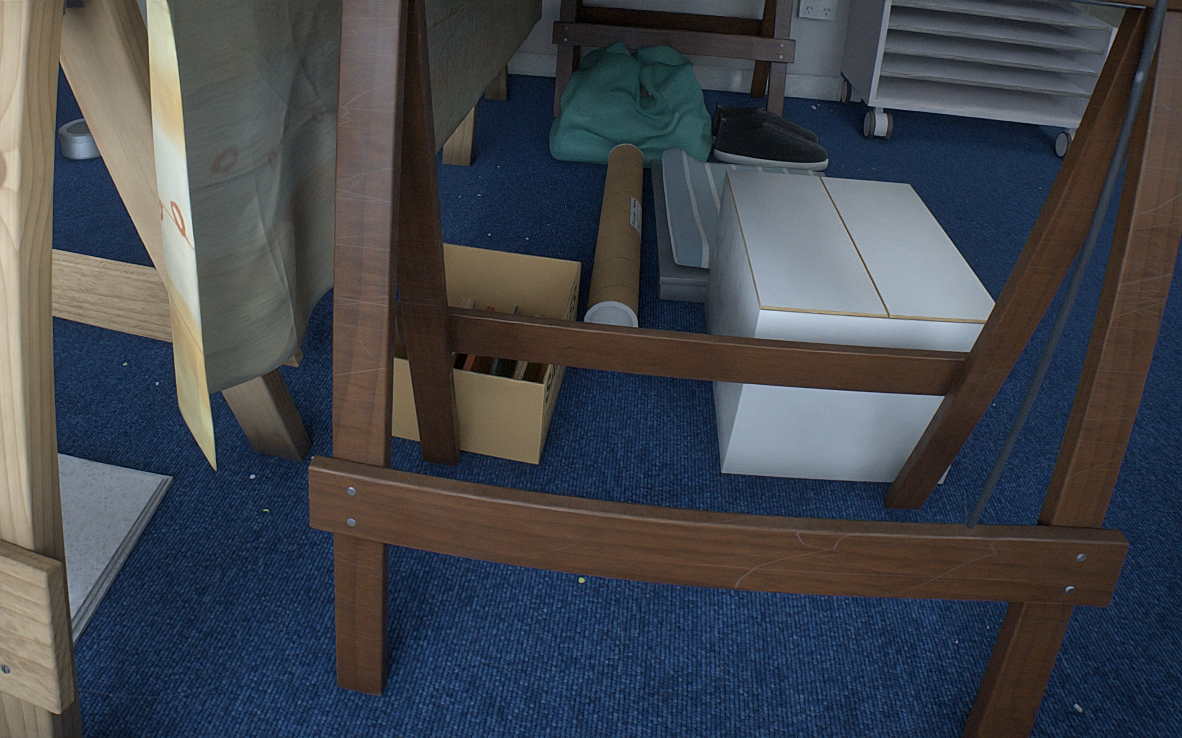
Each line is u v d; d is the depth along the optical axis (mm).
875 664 632
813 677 628
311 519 588
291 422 881
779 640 671
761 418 862
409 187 675
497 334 792
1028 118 1875
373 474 576
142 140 584
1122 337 460
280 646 673
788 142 1793
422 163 657
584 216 1574
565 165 1822
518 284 1186
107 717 582
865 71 2030
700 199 1494
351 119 548
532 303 1192
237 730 585
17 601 430
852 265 886
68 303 860
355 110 547
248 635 681
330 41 723
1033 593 482
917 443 772
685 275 1269
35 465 452
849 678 622
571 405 1032
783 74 1995
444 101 1194
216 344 598
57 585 434
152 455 912
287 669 649
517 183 1723
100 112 574
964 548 489
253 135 574
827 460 868
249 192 580
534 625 706
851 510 827
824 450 863
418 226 699
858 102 2299
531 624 707
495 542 559
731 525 523
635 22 2284
